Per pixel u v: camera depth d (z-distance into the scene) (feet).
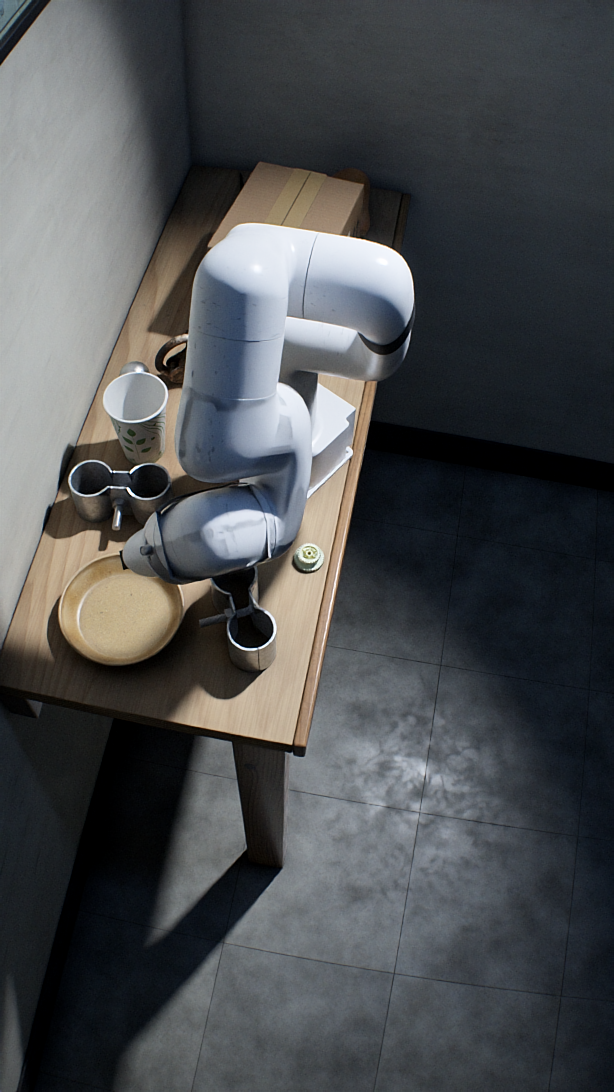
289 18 4.331
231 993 5.231
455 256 5.482
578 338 5.843
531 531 6.878
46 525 3.971
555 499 7.025
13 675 3.626
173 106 4.615
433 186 5.078
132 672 3.652
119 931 5.390
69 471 4.111
